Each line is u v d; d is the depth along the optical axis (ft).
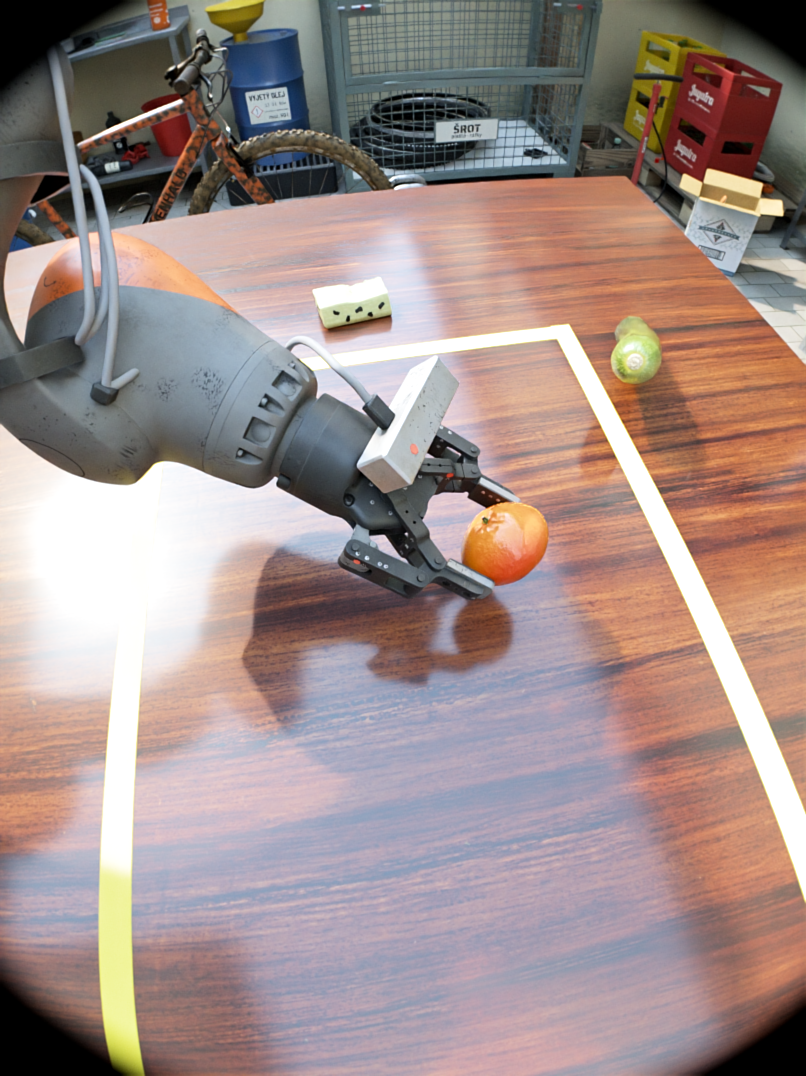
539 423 1.853
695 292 2.315
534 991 0.978
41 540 1.615
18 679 1.359
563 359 2.044
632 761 1.231
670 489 1.682
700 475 1.713
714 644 1.388
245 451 1.093
